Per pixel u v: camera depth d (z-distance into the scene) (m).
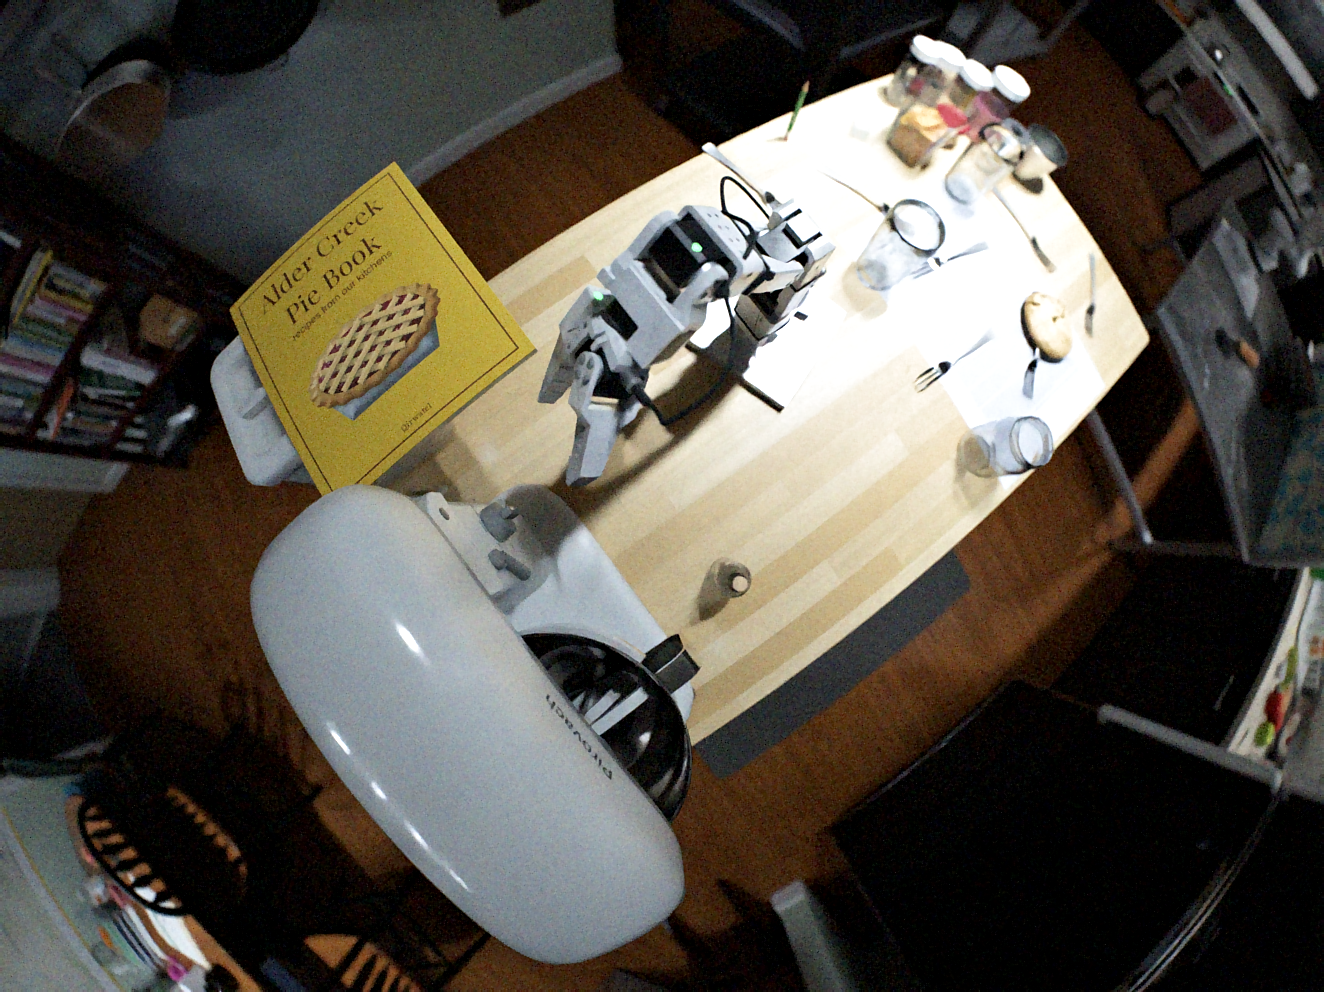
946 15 0.913
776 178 0.628
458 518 0.409
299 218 1.319
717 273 0.255
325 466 0.356
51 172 0.381
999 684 1.530
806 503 0.614
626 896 0.238
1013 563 1.544
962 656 1.531
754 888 1.494
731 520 0.612
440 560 0.292
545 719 0.273
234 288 1.289
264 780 1.475
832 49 0.829
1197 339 0.867
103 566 1.484
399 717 0.226
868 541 0.614
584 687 0.545
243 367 0.383
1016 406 0.623
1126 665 1.205
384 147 1.311
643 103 1.577
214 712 1.479
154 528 1.497
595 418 0.312
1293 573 0.709
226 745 1.346
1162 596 1.276
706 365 0.617
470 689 0.242
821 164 0.628
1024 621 1.538
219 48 0.522
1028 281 0.630
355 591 0.234
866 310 0.623
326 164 1.211
